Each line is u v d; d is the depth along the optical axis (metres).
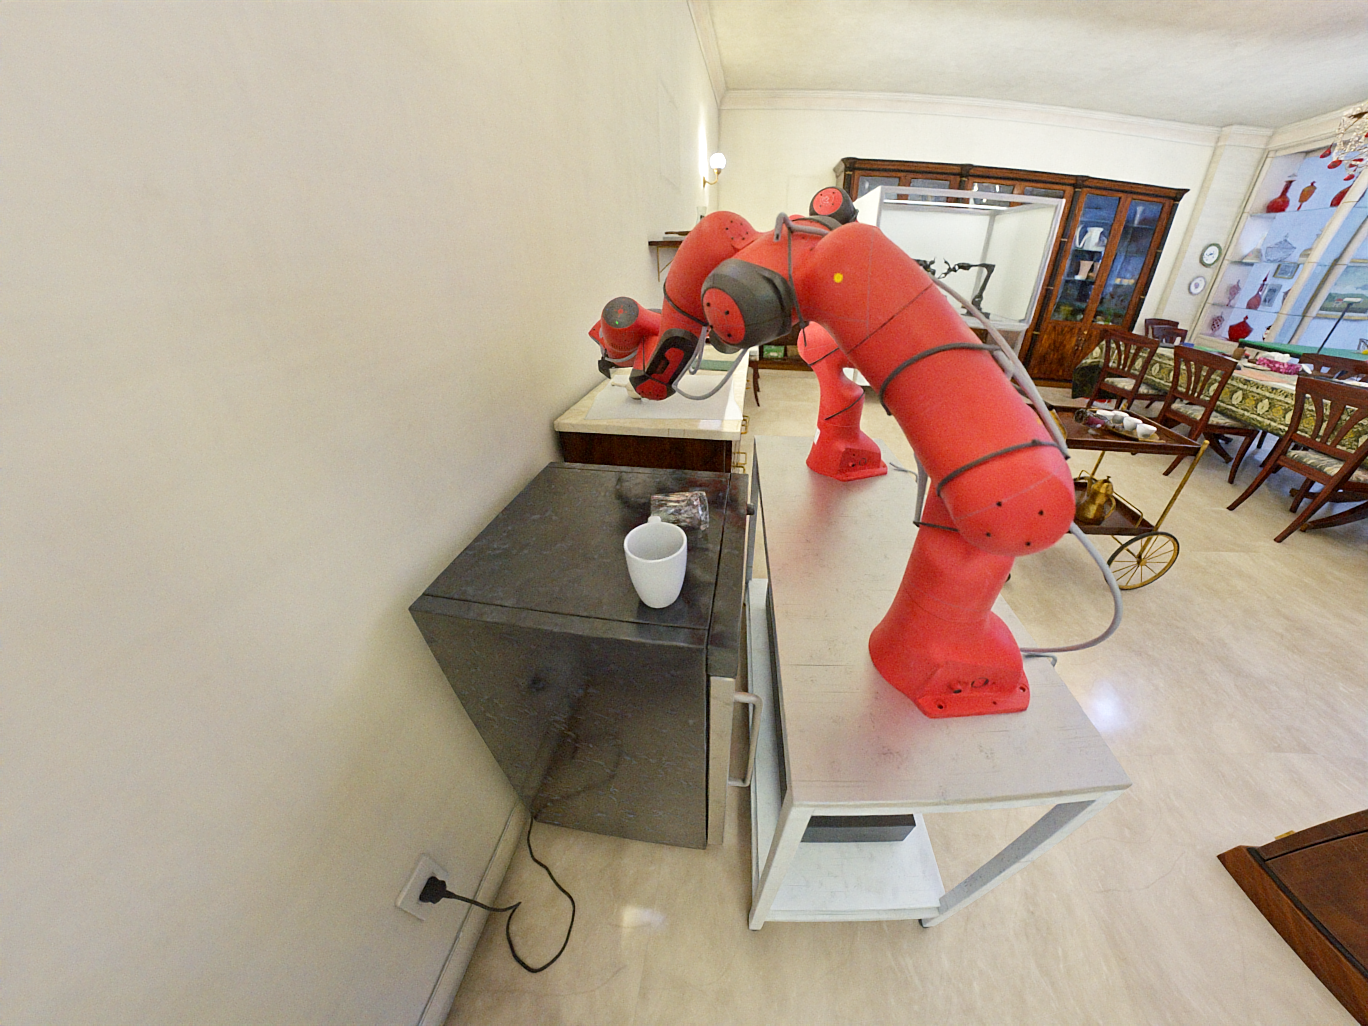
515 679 0.579
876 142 4.026
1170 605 1.511
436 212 0.590
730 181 4.363
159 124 0.270
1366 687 1.112
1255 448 3.003
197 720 0.315
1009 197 2.789
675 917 0.765
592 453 1.055
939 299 0.352
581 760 0.687
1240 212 3.656
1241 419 2.243
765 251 0.417
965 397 0.341
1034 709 0.473
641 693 0.555
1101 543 1.909
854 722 0.472
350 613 0.486
